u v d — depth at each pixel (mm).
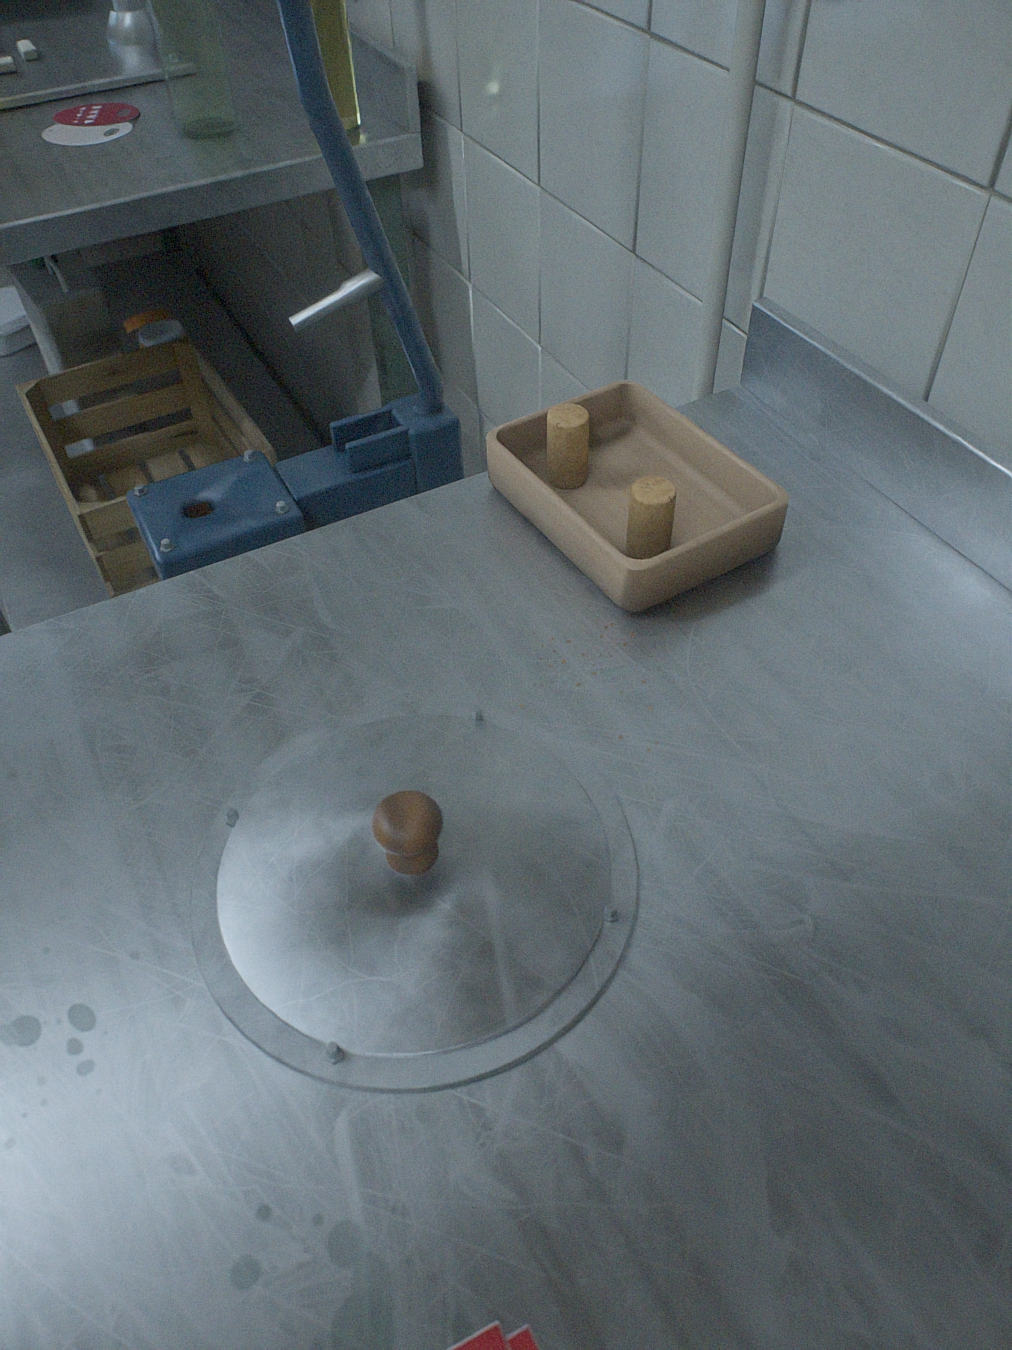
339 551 583
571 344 955
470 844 431
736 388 685
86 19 1270
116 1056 387
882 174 565
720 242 674
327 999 392
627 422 647
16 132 1047
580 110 802
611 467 619
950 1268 331
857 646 520
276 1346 322
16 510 1701
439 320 1226
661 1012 392
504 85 892
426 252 1185
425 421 892
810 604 542
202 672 521
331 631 539
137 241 2388
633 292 830
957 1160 353
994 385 550
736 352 739
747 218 676
